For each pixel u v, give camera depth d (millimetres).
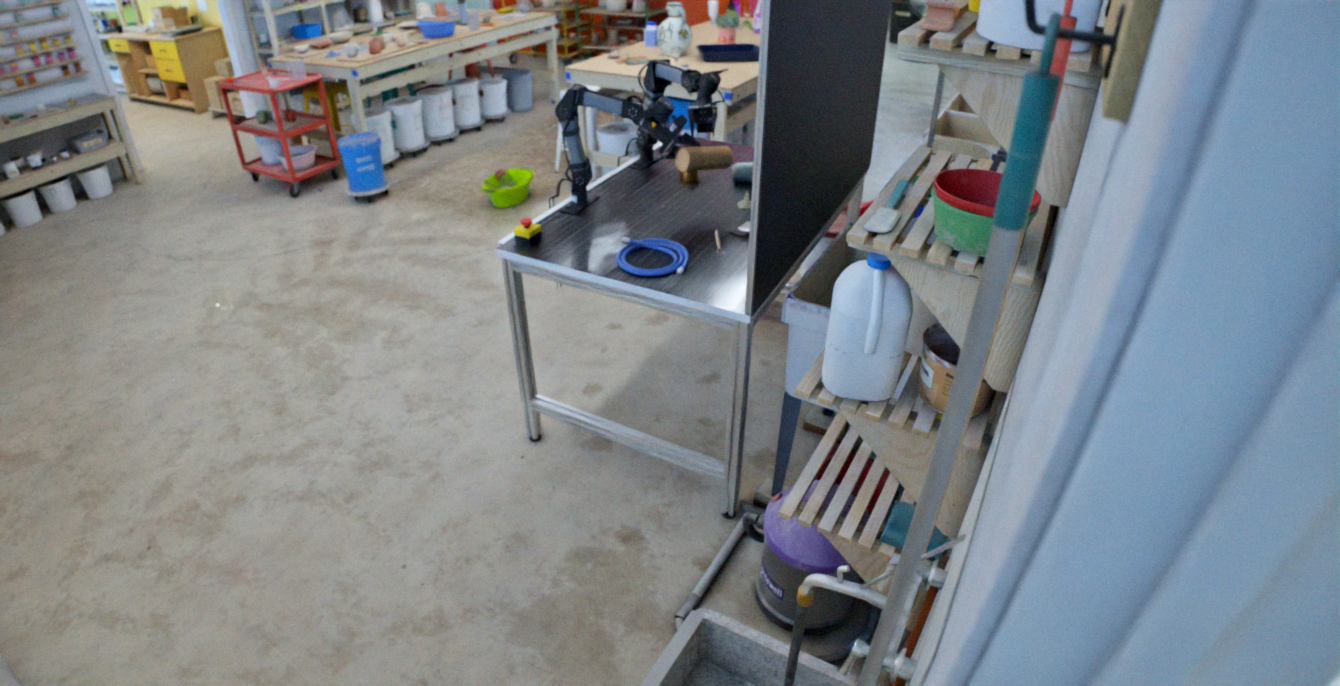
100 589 2196
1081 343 273
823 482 1690
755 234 1870
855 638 2074
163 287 4057
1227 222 192
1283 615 237
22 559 2289
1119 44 414
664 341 3461
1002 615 323
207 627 2094
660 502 2579
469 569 2327
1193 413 224
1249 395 210
